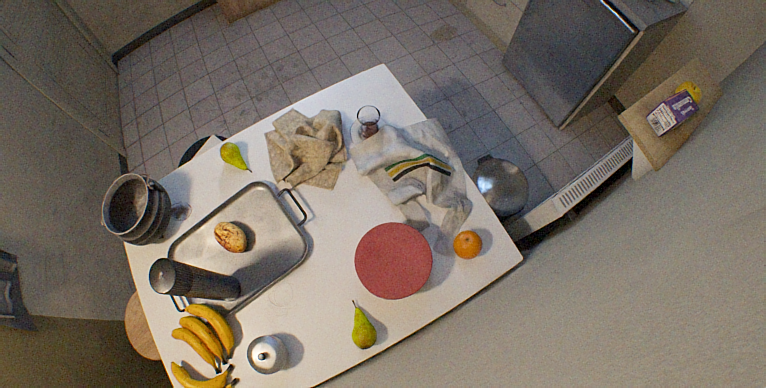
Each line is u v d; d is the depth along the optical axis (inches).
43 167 35.71
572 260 18.21
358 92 37.31
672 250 8.28
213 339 26.33
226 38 79.63
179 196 33.21
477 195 33.06
